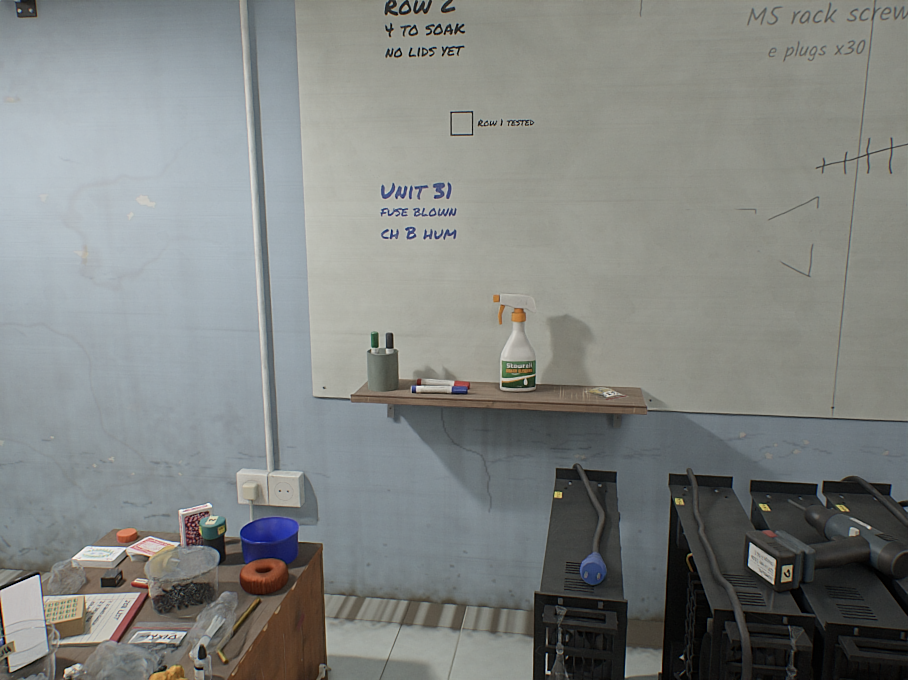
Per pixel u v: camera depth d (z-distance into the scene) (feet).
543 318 6.050
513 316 5.827
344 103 5.957
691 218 5.719
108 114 6.307
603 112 5.666
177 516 6.981
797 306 5.726
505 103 5.764
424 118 5.882
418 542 6.648
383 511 6.642
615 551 4.371
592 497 4.985
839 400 5.817
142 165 6.350
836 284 5.652
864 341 5.702
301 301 6.370
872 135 5.414
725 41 5.441
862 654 3.387
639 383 6.033
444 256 6.076
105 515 7.101
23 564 7.358
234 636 4.359
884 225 5.519
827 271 5.643
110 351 6.748
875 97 5.363
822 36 5.338
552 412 6.219
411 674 5.765
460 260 6.062
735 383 5.914
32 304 6.776
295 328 6.427
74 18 6.188
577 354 6.065
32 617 4.091
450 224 6.016
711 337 5.872
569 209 5.847
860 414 5.813
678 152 5.640
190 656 4.131
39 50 6.290
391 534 6.674
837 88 5.389
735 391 5.927
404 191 6.017
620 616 3.719
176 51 6.110
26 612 4.061
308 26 5.882
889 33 5.271
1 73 6.383
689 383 5.970
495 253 6.006
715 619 3.645
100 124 6.336
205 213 6.347
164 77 6.169
